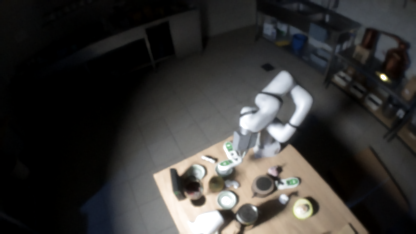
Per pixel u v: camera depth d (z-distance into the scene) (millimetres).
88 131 2575
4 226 1375
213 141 2272
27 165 1986
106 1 2637
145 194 1911
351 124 2187
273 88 787
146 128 2504
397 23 1624
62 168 2187
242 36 3921
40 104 2733
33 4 2036
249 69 3116
